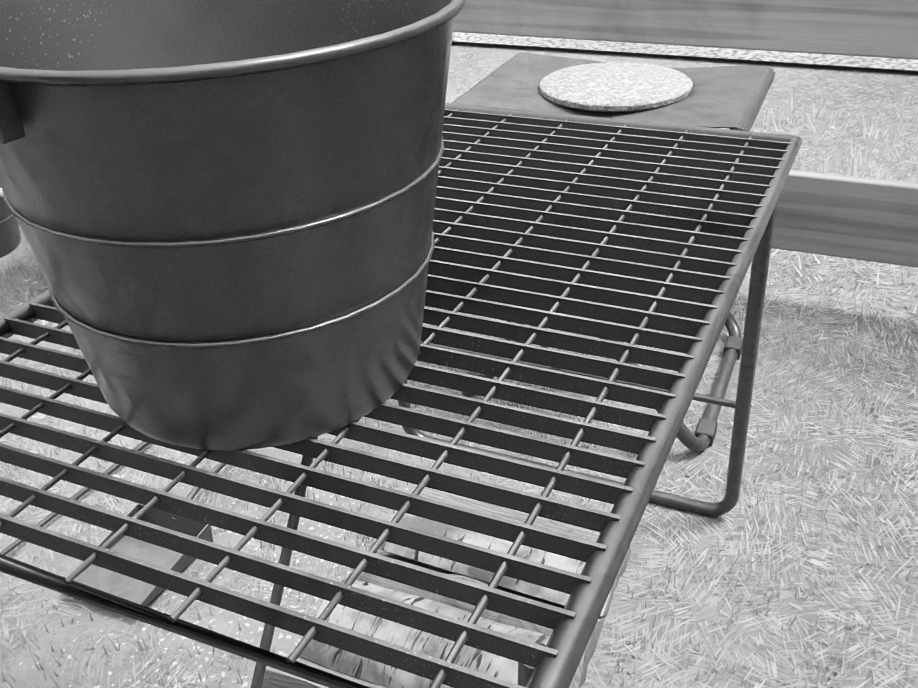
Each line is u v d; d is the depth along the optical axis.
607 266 0.693
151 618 0.423
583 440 0.526
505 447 0.522
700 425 1.251
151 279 0.441
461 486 0.488
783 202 1.489
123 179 0.408
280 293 0.454
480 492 0.484
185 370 0.476
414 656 0.390
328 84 0.404
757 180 0.819
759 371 1.392
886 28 1.313
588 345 0.600
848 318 1.510
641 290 0.666
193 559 1.102
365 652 0.403
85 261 0.447
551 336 0.608
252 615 0.424
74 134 0.398
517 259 0.697
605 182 0.829
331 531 1.140
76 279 0.459
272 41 0.606
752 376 0.997
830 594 1.019
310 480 0.500
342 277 0.466
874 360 1.404
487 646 0.403
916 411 1.292
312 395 0.499
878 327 1.483
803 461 1.212
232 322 0.456
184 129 0.393
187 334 0.460
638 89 1.154
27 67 0.534
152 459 0.511
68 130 0.397
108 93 0.383
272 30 0.604
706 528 1.115
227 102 0.389
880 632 0.972
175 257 0.432
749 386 1.004
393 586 0.981
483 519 0.461
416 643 0.892
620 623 0.998
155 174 0.405
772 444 1.244
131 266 0.438
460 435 0.523
